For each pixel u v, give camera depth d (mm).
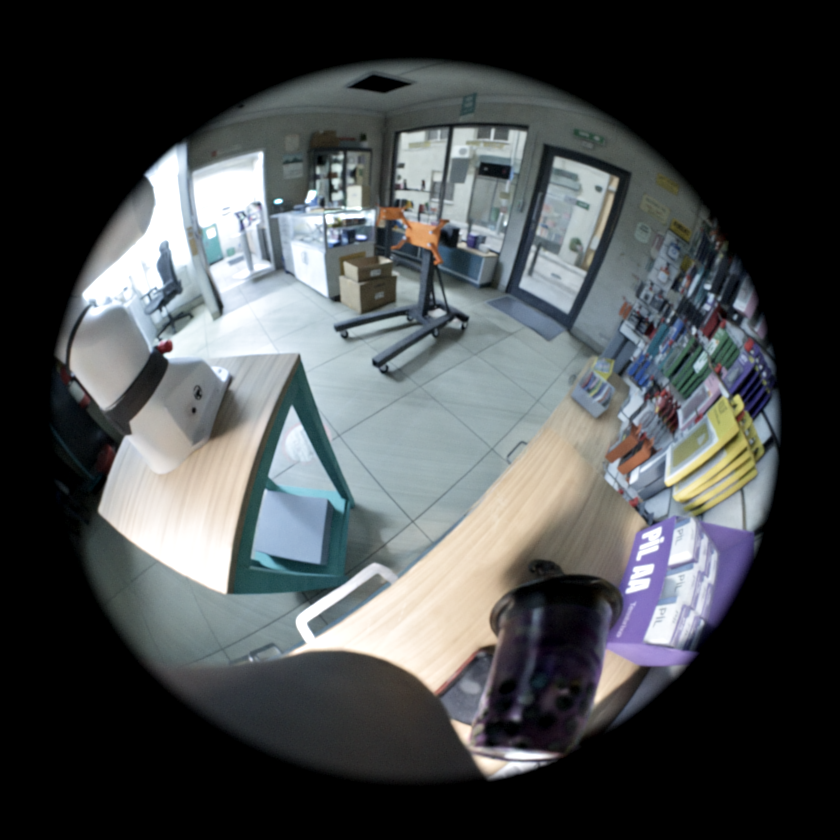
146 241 1017
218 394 305
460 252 2516
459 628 150
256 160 2383
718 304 233
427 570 182
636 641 79
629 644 85
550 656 70
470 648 138
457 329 2006
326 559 753
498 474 1211
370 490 1108
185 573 156
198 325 1958
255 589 218
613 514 215
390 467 1189
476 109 1001
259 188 2390
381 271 1869
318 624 710
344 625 145
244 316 2021
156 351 187
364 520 1019
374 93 839
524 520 213
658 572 118
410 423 1360
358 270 1728
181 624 490
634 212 937
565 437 889
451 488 1150
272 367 360
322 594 796
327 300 2207
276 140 1208
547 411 1518
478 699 99
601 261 1598
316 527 750
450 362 1713
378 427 1325
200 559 173
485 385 1603
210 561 176
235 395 318
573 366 1907
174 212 1080
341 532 842
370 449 1240
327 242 1638
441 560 188
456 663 130
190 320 2055
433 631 148
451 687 109
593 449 863
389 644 139
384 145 2128
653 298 864
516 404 1525
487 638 144
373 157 2277
